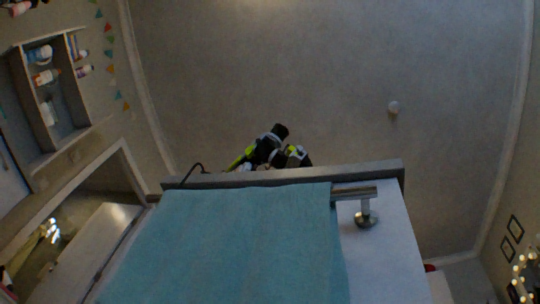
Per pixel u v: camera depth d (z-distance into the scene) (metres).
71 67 1.084
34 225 0.793
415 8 1.934
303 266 0.274
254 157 0.875
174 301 0.218
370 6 1.927
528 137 2.192
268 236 0.311
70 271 1.213
